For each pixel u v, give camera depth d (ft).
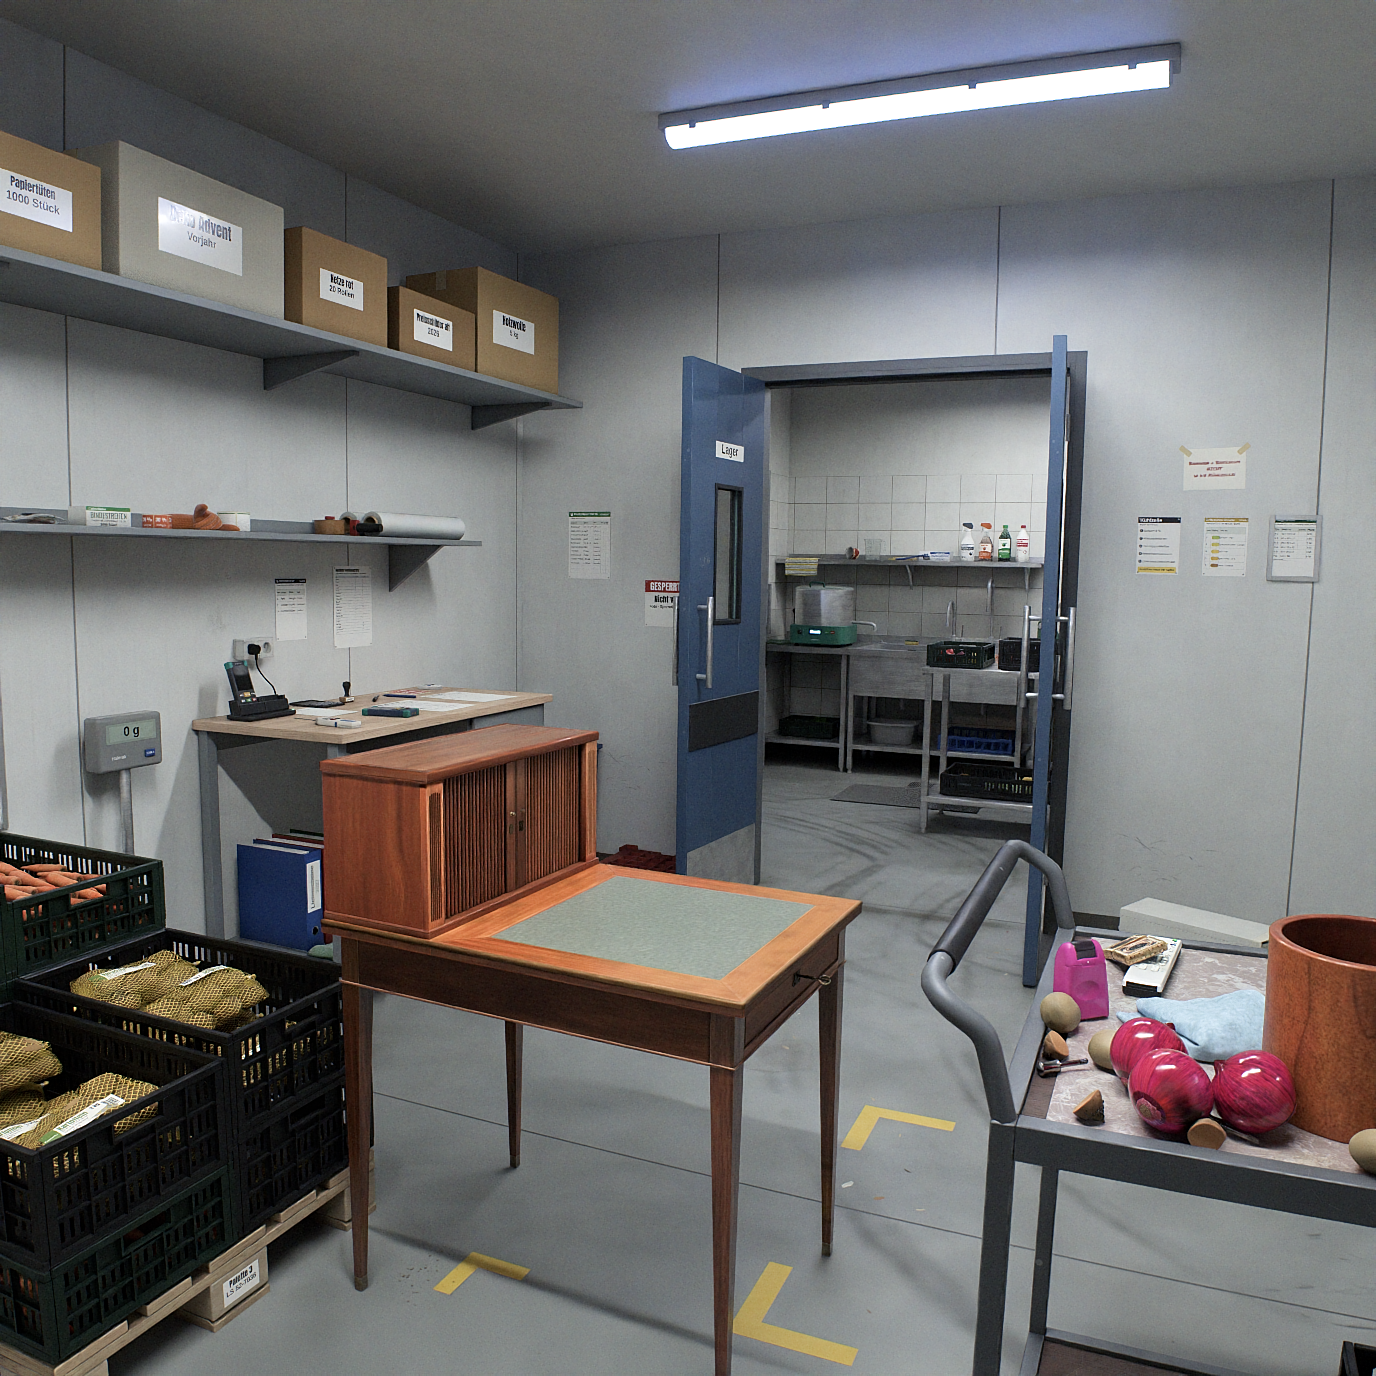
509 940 6.470
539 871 7.583
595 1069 10.418
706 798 14.501
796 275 14.962
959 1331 6.788
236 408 11.707
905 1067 10.542
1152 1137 3.462
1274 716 13.186
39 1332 5.641
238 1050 6.713
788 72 10.173
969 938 4.086
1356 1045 3.359
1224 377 13.041
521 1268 7.375
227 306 9.755
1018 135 11.532
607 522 16.418
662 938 6.553
